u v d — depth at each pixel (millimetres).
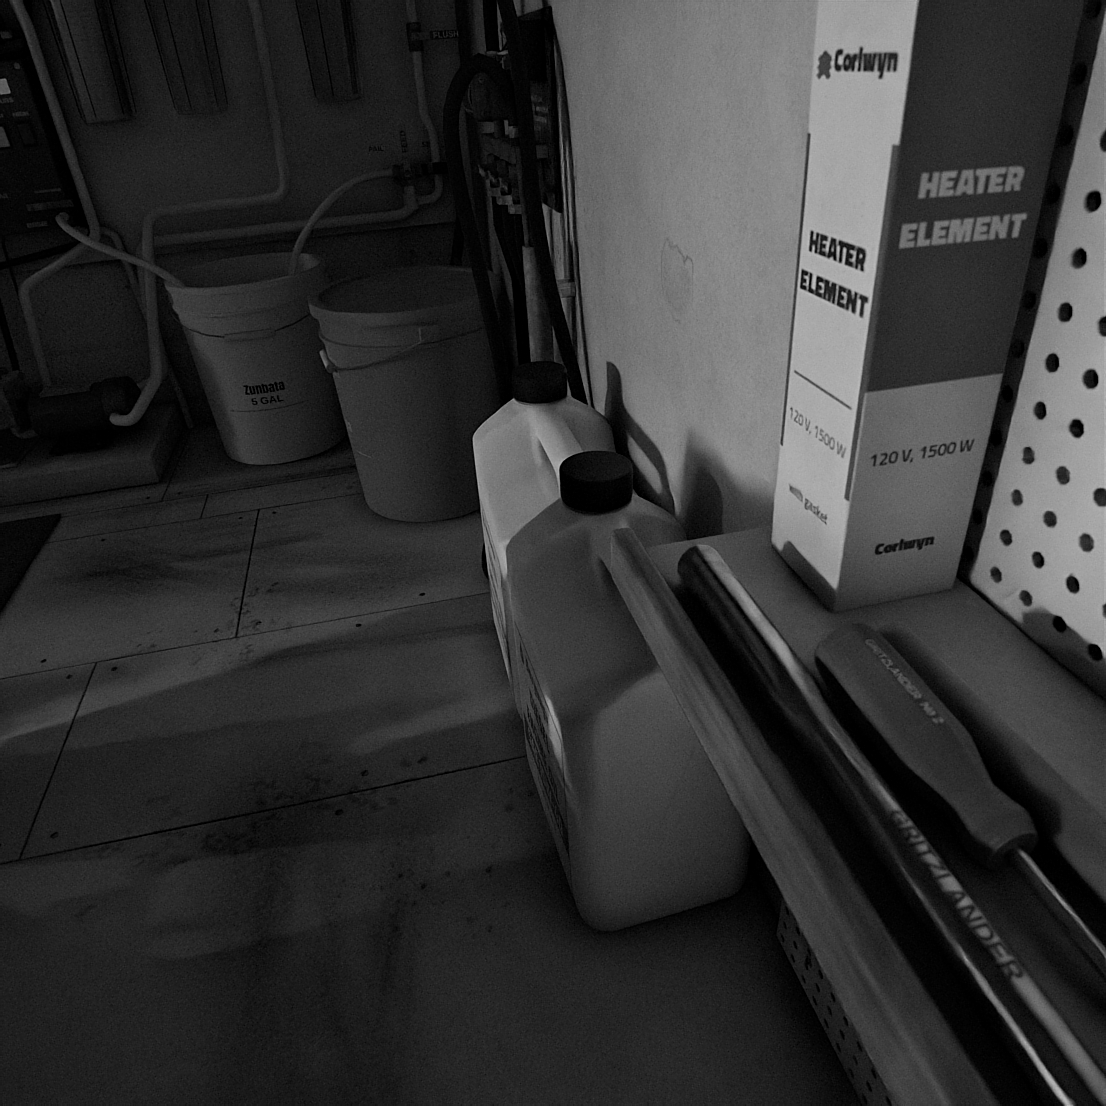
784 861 247
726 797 656
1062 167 278
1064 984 210
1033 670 316
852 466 319
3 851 833
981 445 327
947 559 355
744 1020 648
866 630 297
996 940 204
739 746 273
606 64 796
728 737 280
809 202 315
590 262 982
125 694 1044
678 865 686
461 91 941
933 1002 196
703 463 725
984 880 238
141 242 1601
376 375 1245
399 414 1278
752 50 510
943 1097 177
